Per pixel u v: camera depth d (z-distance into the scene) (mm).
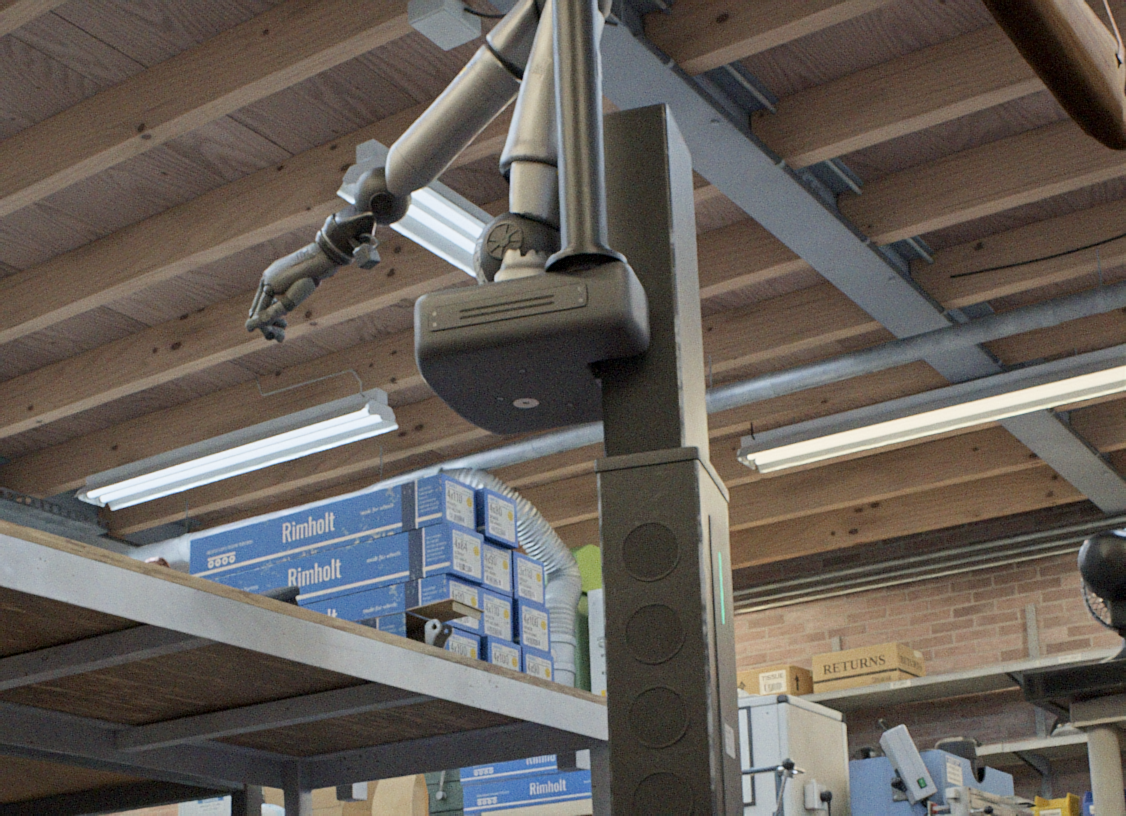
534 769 4202
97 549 1777
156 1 4347
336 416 6419
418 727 2697
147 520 7918
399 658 2170
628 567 1881
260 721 2463
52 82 4695
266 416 6726
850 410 7273
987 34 4528
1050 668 7773
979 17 4494
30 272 5782
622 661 1865
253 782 2875
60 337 6357
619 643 1870
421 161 2203
